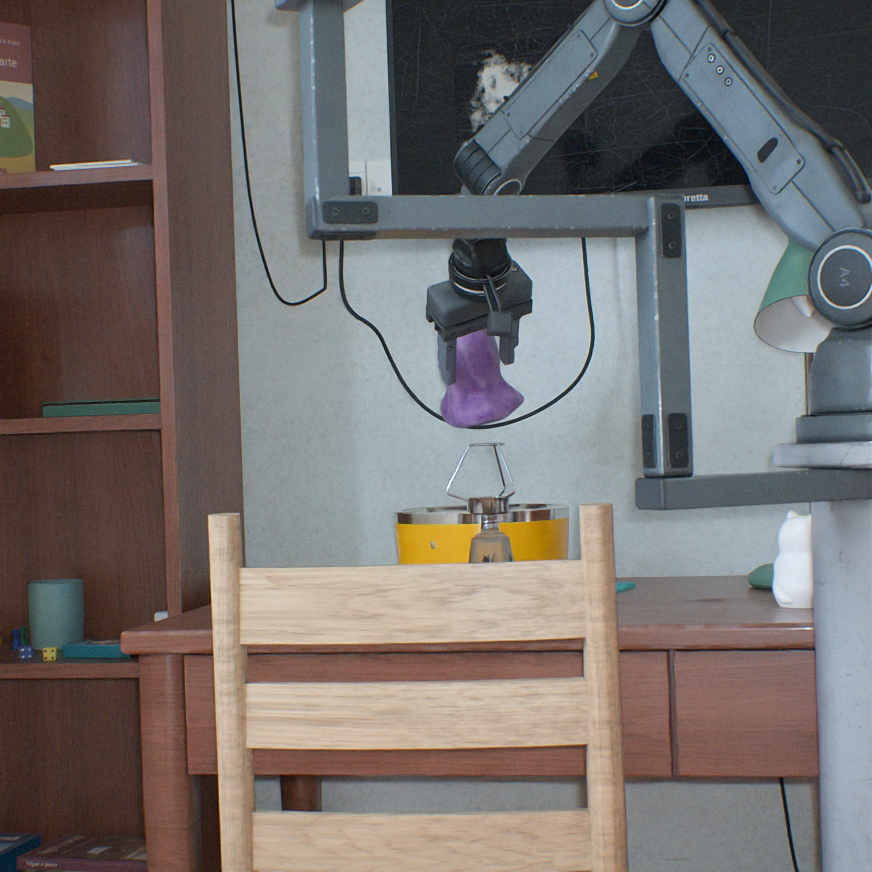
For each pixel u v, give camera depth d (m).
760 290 2.254
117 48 2.398
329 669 1.799
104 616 2.409
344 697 1.543
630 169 2.214
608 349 2.292
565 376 2.304
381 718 1.537
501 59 2.245
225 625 1.559
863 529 1.555
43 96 2.419
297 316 2.373
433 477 2.339
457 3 2.255
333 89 1.414
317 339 2.368
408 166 2.270
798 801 2.251
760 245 2.254
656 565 2.283
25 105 2.305
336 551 2.366
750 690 1.718
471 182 1.863
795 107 1.633
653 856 2.287
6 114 2.286
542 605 1.523
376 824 1.544
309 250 2.369
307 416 2.372
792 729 1.710
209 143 2.283
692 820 2.277
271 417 2.381
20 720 2.435
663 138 2.206
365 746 1.540
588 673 1.525
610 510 1.520
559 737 1.528
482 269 1.949
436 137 2.262
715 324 2.265
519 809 2.321
